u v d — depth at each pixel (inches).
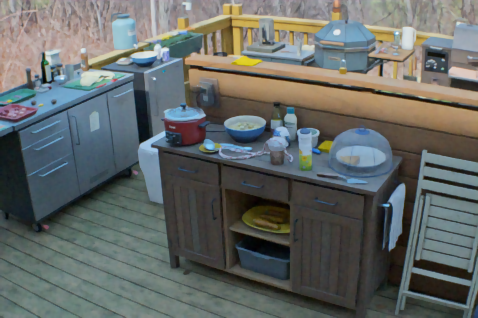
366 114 120.61
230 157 121.46
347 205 111.04
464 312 116.01
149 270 145.13
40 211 157.69
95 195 184.00
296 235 120.32
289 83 127.53
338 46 202.96
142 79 191.29
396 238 118.57
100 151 175.23
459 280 115.98
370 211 109.74
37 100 162.00
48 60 184.14
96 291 137.17
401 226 120.75
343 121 124.11
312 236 118.51
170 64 198.85
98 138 173.36
